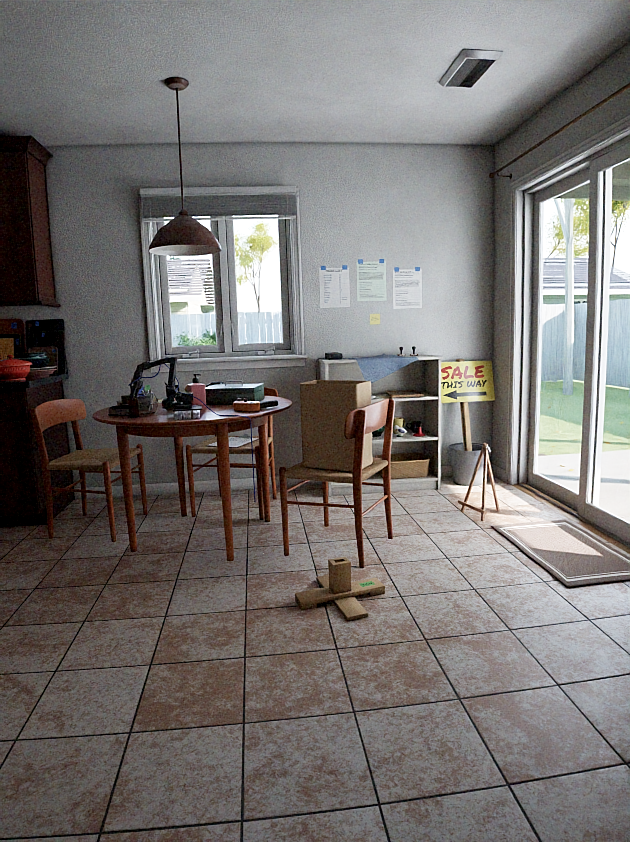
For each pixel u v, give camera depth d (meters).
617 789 1.201
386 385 3.848
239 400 2.659
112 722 1.508
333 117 3.138
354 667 1.746
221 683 1.684
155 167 3.467
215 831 1.148
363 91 2.795
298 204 3.591
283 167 3.557
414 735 1.427
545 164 3.025
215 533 3.012
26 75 2.424
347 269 3.710
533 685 1.607
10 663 1.799
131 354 3.638
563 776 1.255
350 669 1.736
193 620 2.077
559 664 1.703
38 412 2.882
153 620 2.083
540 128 3.073
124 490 2.714
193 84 2.639
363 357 3.720
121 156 3.432
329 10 2.045
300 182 3.585
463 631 1.931
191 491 3.270
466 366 3.854
